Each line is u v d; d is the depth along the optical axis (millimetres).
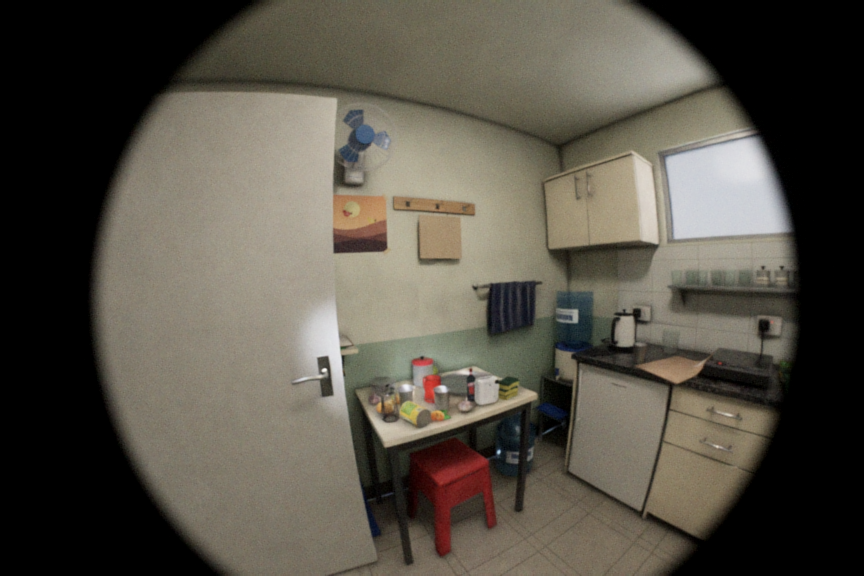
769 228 922
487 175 1729
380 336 1462
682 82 1022
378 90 1314
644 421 1144
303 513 868
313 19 757
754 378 753
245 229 761
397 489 970
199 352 706
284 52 898
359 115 1044
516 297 1765
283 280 831
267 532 795
